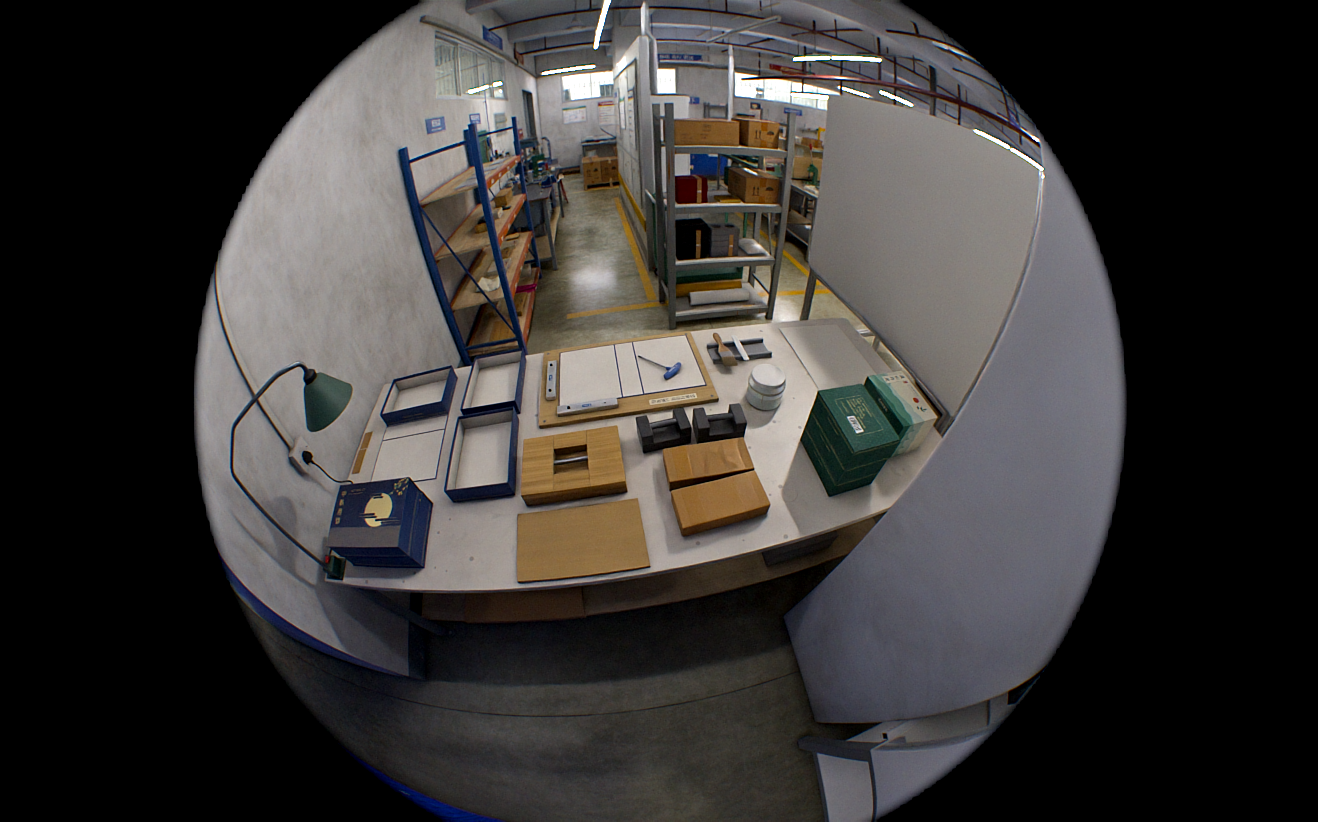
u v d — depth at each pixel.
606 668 1.289
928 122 0.839
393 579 0.798
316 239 0.880
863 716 0.719
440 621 1.373
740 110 7.814
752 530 0.932
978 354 1.006
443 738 0.932
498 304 2.996
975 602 0.420
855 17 1.915
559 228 4.887
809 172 3.716
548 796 0.809
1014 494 0.365
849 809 0.522
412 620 1.118
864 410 0.931
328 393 0.631
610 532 0.929
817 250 1.942
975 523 0.452
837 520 0.932
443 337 2.237
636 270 3.717
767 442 1.137
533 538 0.914
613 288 3.452
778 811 0.722
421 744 0.865
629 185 4.230
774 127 1.948
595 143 7.540
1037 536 0.302
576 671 1.274
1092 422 0.202
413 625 1.236
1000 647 0.316
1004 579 0.359
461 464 1.094
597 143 7.550
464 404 1.221
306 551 0.655
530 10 2.720
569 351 1.453
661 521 0.963
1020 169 0.524
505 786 0.810
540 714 1.116
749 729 1.066
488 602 1.289
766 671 1.250
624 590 1.383
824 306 3.196
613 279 3.589
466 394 1.252
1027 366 0.331
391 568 0.821
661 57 6.484
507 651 1.313
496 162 2.493
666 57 6.498
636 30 3.602
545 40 4.177
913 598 0.608
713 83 7.177
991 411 0.416
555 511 0.973
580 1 2.768
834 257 1.801
